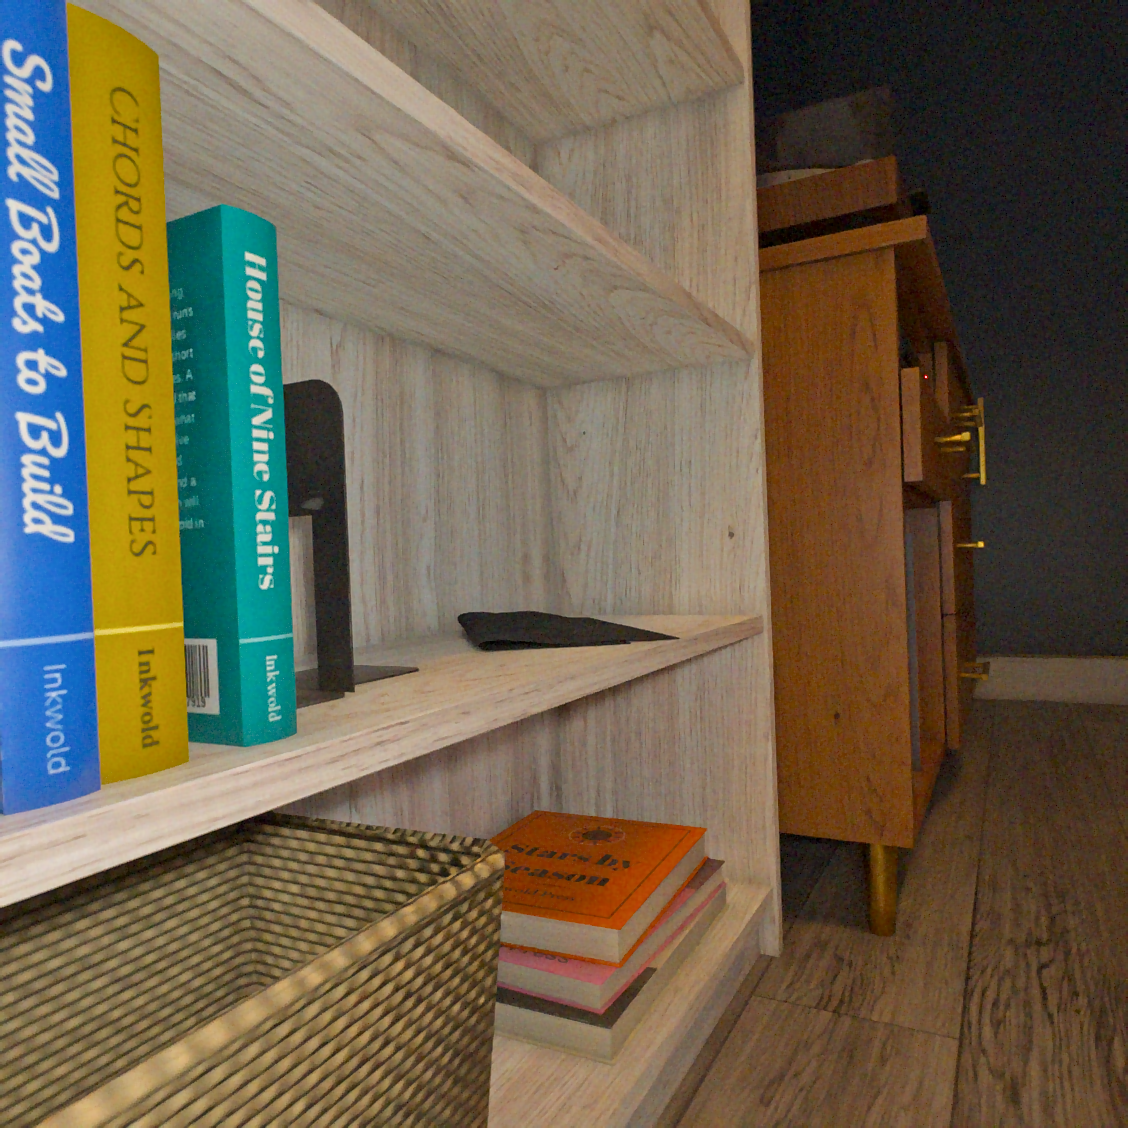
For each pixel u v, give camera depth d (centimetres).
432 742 37.7
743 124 87.5
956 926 93.8
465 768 82.8
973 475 156.5
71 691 25.2
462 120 41.2
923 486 95.2
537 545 96.6
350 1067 35.5
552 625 72.1
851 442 89.6
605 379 95.2
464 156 41.7
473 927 43.6
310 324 66.0
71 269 25.7
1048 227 220.3
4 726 23.7
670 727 93.2
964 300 230.1
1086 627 218.8
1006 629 227.5
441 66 82.4
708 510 90.5
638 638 66.2
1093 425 216.8
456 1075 42.5
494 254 55.1
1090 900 99.2
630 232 93.9
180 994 50.9
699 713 91.6
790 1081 67.6
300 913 53.4
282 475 33.4
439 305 65.6
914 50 234.3
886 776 88.9
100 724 26.7
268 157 41.0
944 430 118.1
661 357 85.6
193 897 52.1
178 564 29.4
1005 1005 77.5
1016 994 79.3
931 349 127.3
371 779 70.7
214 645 32.1
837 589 90.7
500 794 88.2
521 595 93.1
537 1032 61.1
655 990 66.2
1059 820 128.0
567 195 97.5
